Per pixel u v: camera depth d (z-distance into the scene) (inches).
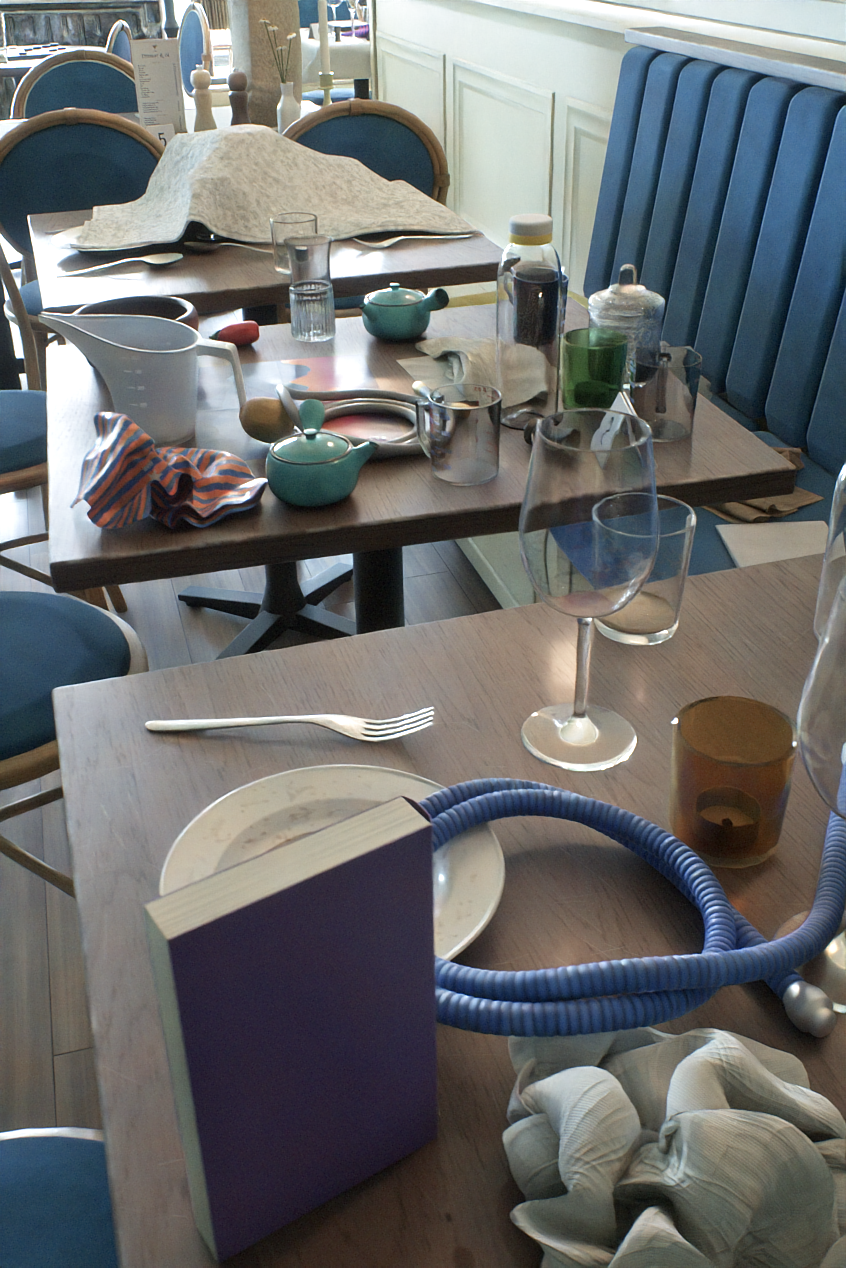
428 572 103.94
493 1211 21.38
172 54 109.36
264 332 64.22
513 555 88.65
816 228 73.55
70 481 48.46
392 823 19.24
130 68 133.85
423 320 61.91
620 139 96.69
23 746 52.13
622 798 30.92
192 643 94.99
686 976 23.05
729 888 28.08
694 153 86.82
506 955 26.48
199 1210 20.71
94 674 55.98
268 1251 20.85
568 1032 22.64
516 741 33.08
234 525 44.75
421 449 49.55
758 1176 19.04
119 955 26.75
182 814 30.79
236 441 51.54
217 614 98.72
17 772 51.56
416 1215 21.35
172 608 99.72
